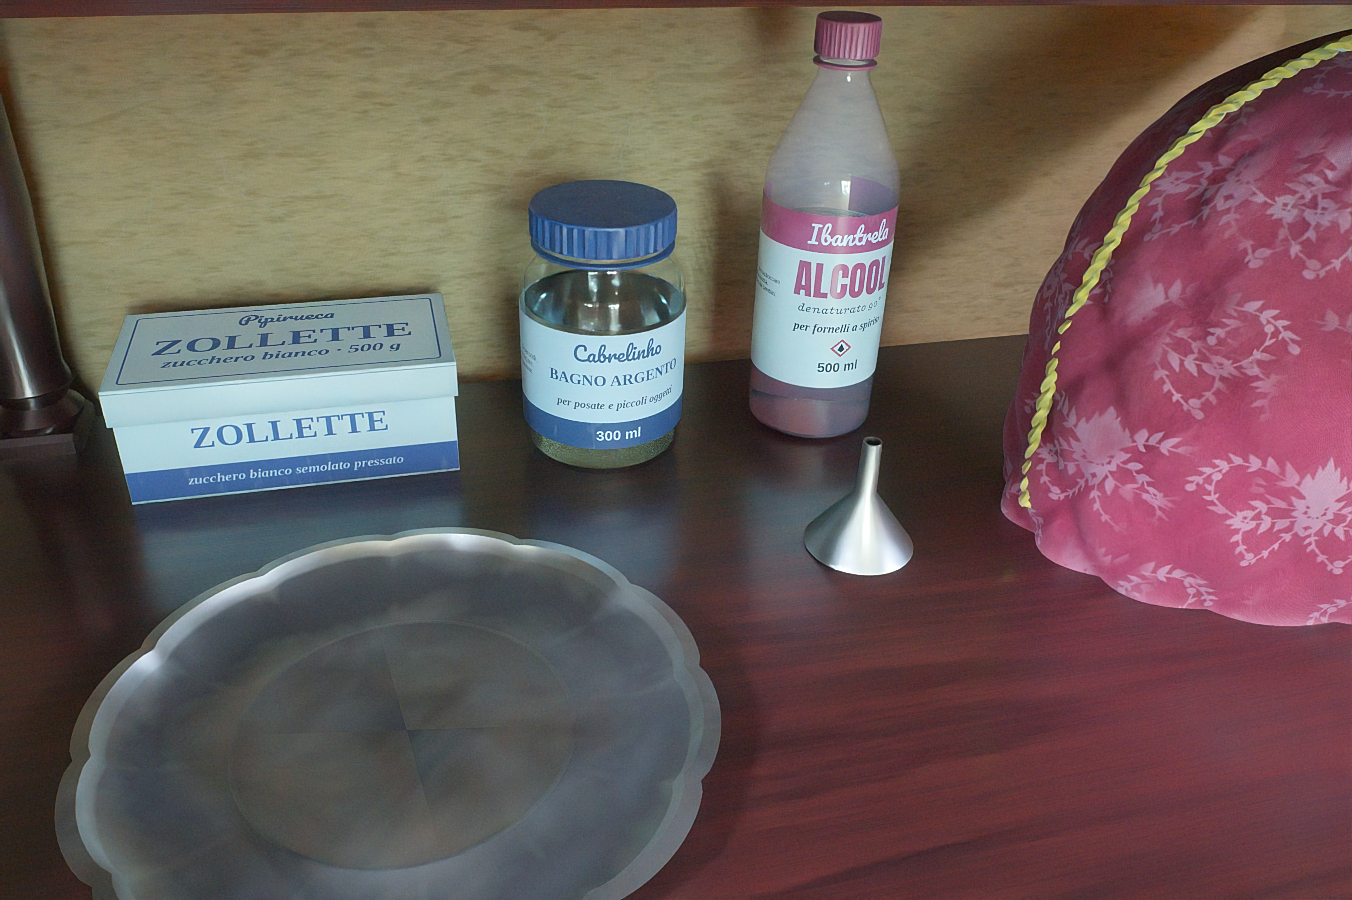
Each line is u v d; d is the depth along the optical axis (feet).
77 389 1.984
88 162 1.801
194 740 1.251
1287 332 1.378
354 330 1.794
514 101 1.928
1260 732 1.377
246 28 1.762
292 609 1.448
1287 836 1.240
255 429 1.691
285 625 1.422
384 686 1.336
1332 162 1.338
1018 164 2.245
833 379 1.872
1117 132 2.267
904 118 2.131
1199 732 1.374
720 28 1.955
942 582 1.613
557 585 1.499
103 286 1.906
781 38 1.992
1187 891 1.174
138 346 1.720
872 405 2.057
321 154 1.889
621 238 1.626
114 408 1.611
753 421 1.990
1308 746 1.360
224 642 1.386
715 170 2.086
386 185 1.944
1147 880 1.184
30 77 1.717
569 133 1.981
